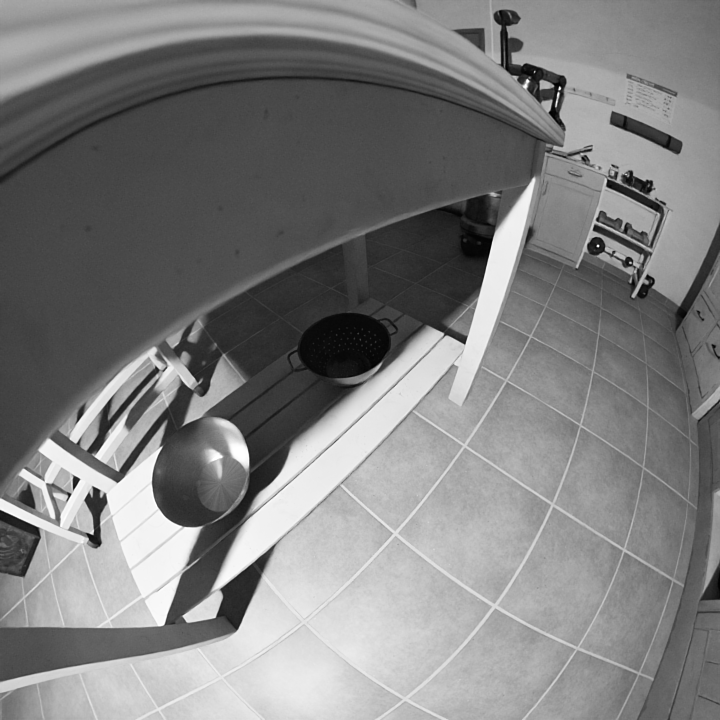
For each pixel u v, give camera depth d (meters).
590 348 1.051
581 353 1.031
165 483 0.431
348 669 0.355
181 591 0.327
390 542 0.605
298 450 0.573
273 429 0.613
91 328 0.062
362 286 0.932
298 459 0.557
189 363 1.120
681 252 1.004
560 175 1.277
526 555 0.529
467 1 0.675
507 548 0.553
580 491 0.621
